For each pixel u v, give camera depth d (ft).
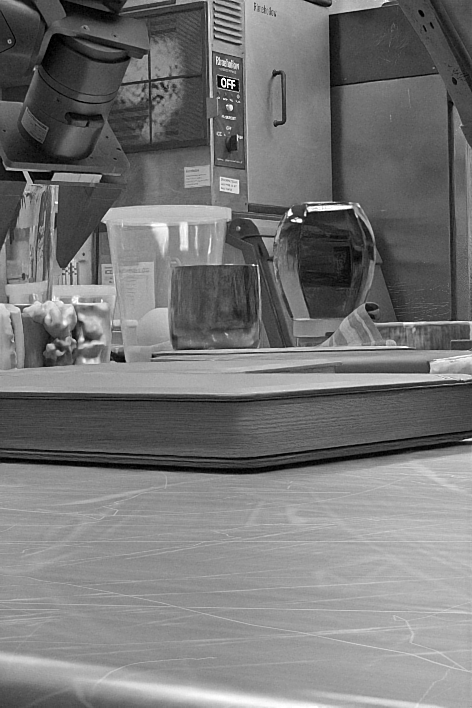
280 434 1.087
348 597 0.557
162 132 16.529
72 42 3.627
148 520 0.800
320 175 18.052
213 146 16.244
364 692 0.411
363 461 1.133
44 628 0.510
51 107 3.728
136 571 0.629
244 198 16.724
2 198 3.838
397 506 0.841
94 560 0.662
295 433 1.101
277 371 1.770
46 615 0.534
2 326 2.354
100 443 1.135
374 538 0.714
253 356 2.452
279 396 1.084
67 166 3.814
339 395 1.144
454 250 17.649
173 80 16.405
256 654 0.462
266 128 17.095
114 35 3.671
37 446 1.176
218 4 16.309
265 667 0.444
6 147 3.766
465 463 1.099
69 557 0.672
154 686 0.435
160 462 1.088
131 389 1.124
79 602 0.558
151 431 1.104
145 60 16.603
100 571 0.631
